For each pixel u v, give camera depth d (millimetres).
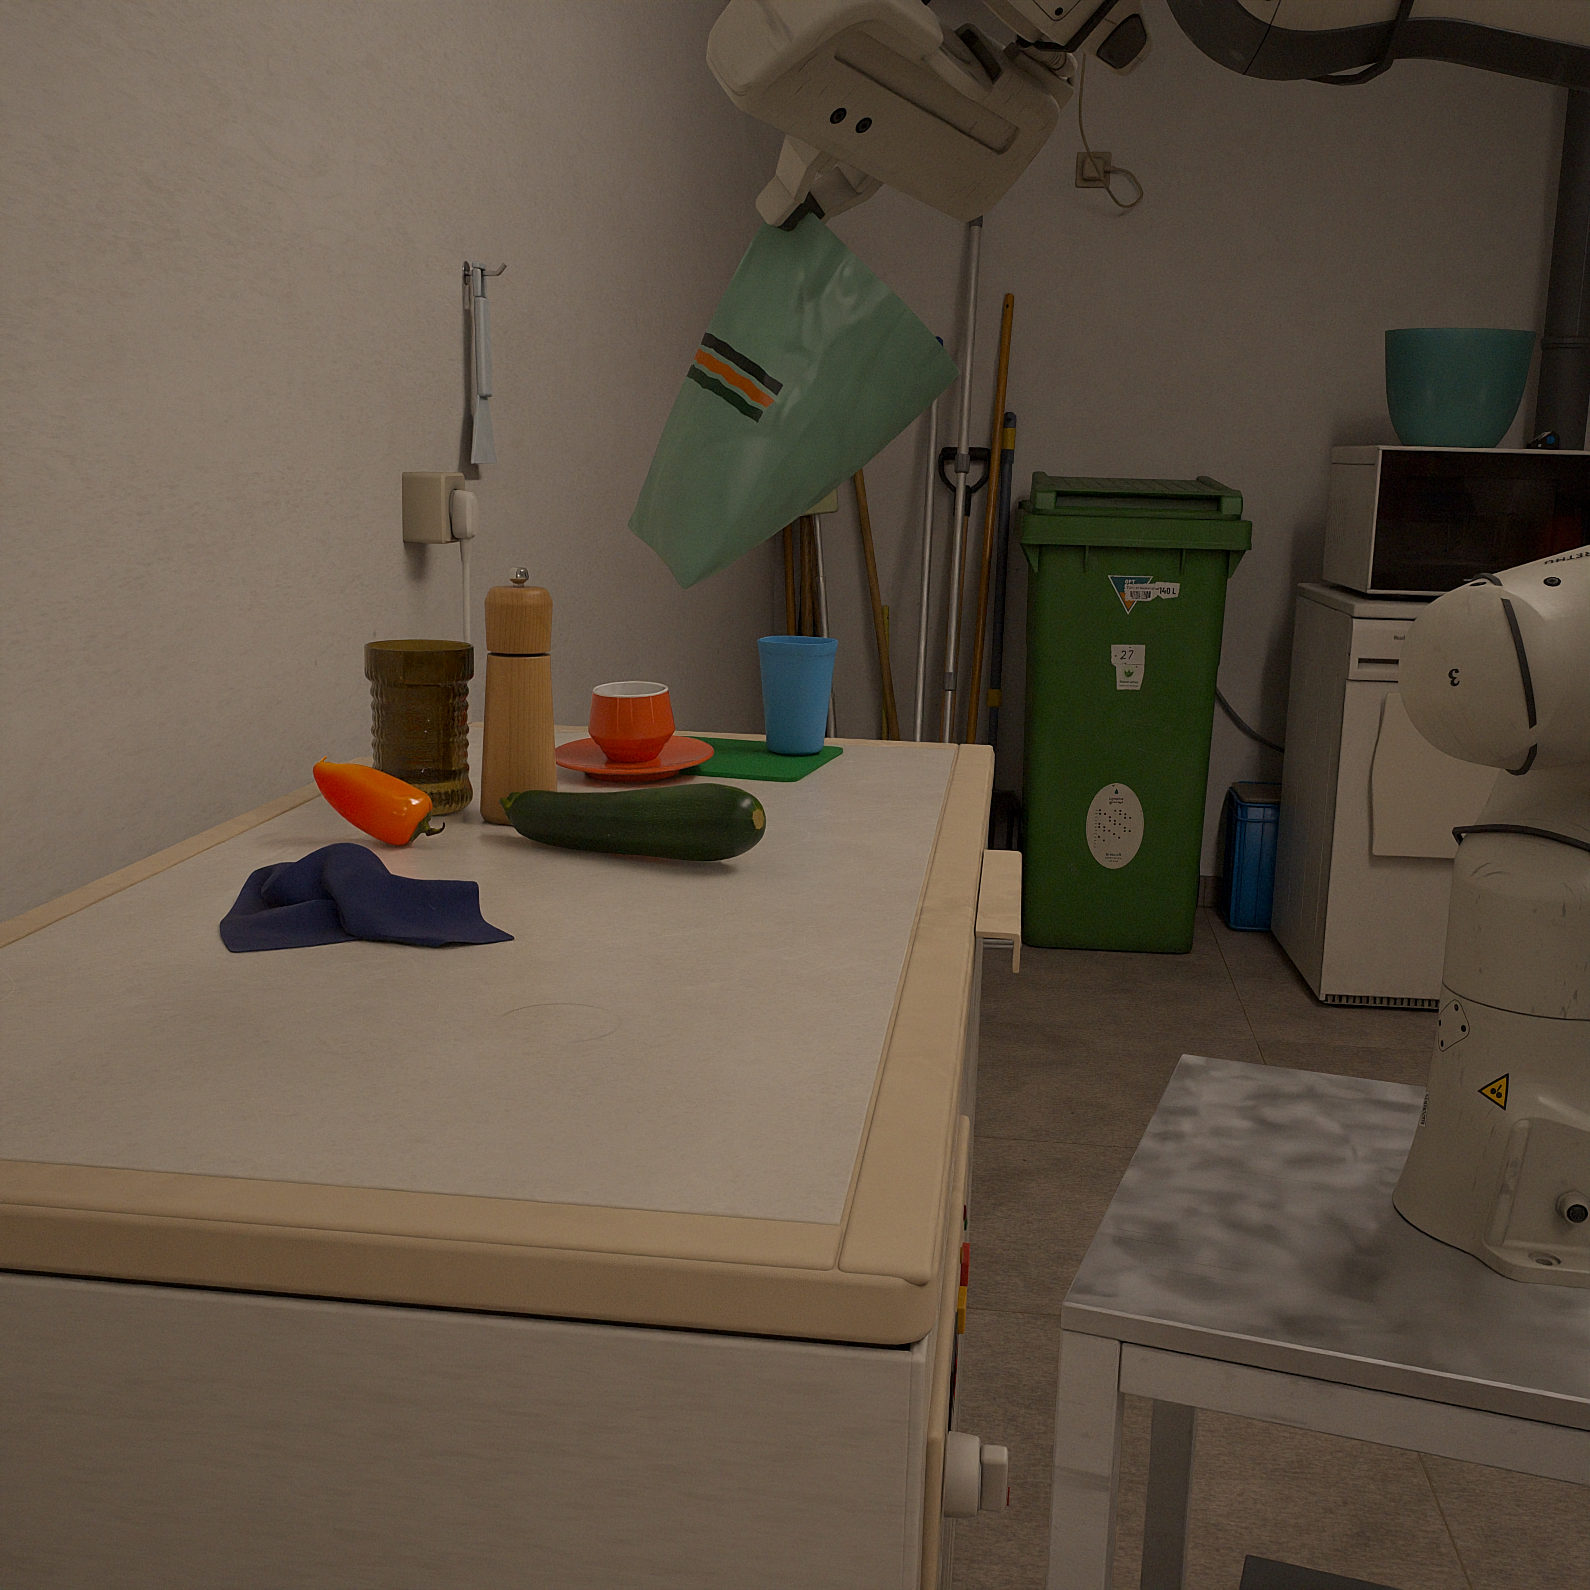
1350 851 3665
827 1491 611
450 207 1912
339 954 940
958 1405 1582
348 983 890
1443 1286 978
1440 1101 1049
